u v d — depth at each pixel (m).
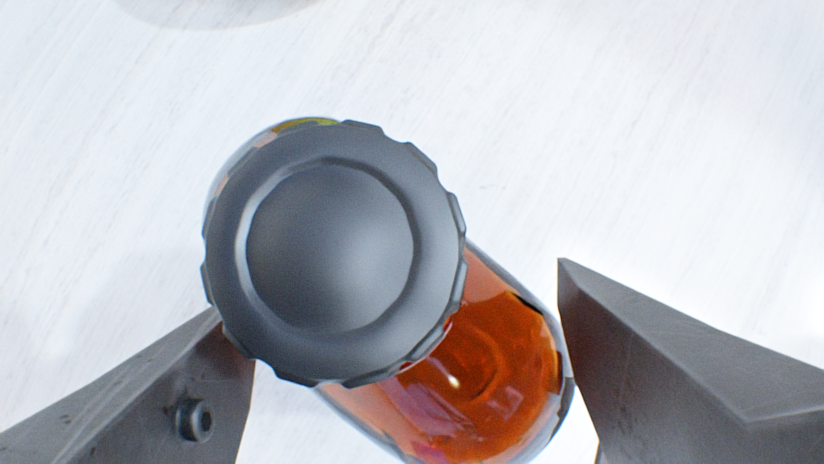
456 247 0.068
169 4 0.318
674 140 0.283
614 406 0.081
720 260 0.271
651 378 0.069
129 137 0.305
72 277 0.294
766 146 0.279
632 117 0.287
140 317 0.287
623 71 0.291
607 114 0.288
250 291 0.068
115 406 0.066
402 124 0.294
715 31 0.292
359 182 0.069
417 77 0.298
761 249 0.271
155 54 0.313
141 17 0.318
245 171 0.071
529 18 0.300
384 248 0.067
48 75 0.317
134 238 0.295
